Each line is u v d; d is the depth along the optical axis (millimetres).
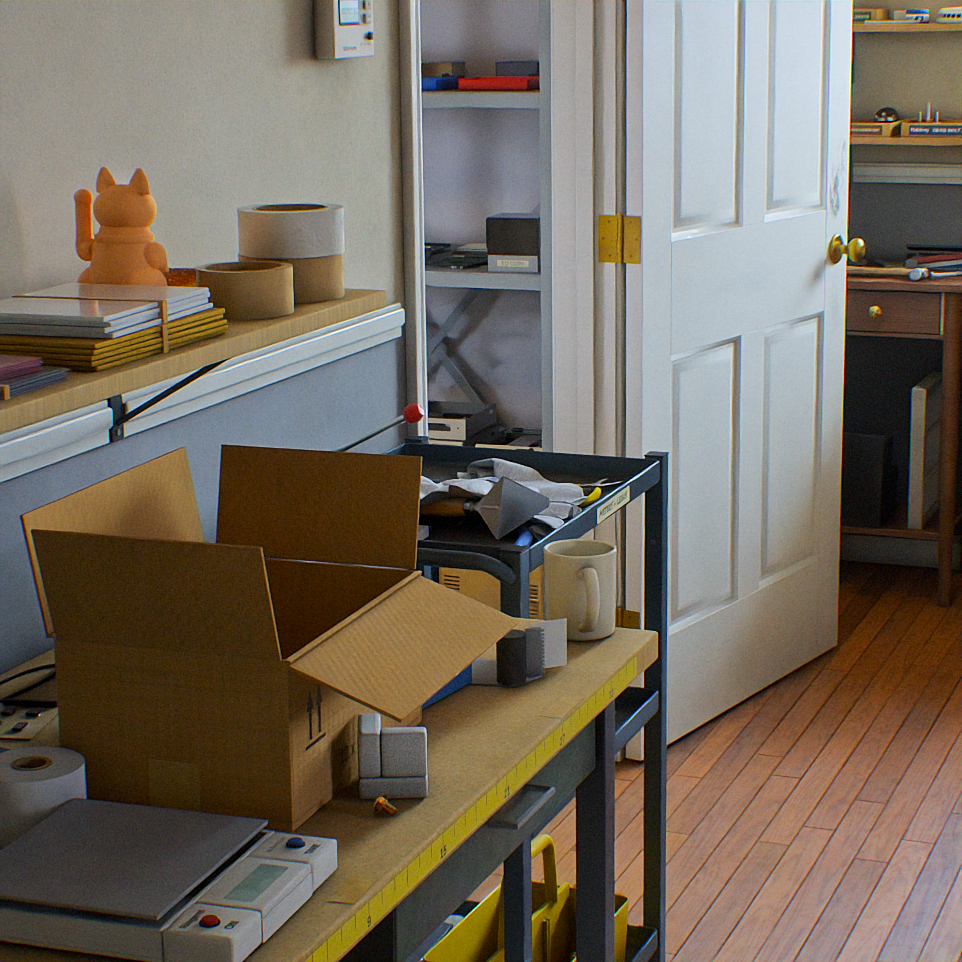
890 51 5492
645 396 4126
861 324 5278
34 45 2254
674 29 4079
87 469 2406
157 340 1966
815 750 4354
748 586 4590
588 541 2400
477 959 3035
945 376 5227
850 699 4664
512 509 2656
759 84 4376
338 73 2928
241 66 2673
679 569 4325
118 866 1658
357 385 3052
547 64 4131
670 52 4060
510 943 2599
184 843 1701
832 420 4852
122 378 1879
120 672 1853
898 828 3944
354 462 2093
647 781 3098
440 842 1830
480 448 3081
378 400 3123
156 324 1972
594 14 4004
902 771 4231
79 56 2334
